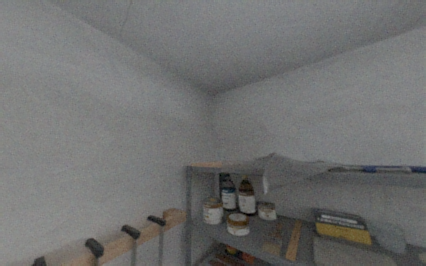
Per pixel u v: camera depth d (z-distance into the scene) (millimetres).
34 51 390
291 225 594
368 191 539
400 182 300
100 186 458
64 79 432
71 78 446
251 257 689
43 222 353
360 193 551
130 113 579
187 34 553
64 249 374
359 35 562
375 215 518
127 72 594
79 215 407
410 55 535
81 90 461
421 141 485
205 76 846
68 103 431
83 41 485
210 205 627
